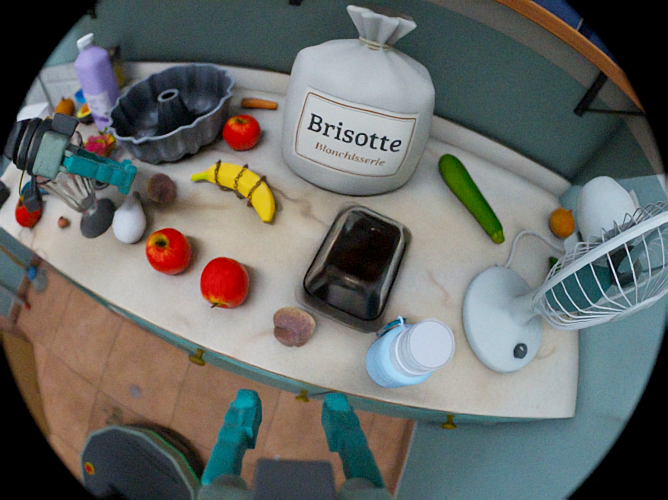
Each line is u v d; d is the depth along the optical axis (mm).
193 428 1010
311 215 487
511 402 379
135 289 385
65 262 378
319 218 486
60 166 216
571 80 384
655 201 292
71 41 496
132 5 428
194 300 395
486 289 435
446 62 477
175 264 371
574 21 207
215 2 443
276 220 474
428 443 903
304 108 386
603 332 381
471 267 485
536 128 519
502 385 392
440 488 679
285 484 88
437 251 489
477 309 421
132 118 508
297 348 387
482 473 548
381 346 332
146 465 696
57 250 383
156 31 508
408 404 369
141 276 396
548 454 381
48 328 1032
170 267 370
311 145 428
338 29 476
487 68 454
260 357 374
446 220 523
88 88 404
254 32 508
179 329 372
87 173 242
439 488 684
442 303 446
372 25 303
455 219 528
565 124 474
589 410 338
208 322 384
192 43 542
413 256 478
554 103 448
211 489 94
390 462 1052
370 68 341
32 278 1033
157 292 390
